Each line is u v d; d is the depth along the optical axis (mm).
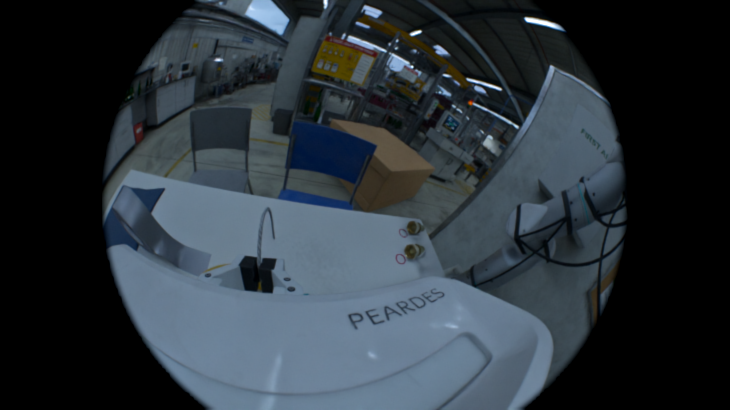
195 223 183
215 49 1218
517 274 266
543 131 335
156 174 511
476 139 2931
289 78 1738
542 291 259
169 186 169
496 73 1830
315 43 1394
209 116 423
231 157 1249
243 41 2109
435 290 56
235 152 1326
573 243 176
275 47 4610
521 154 483
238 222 245
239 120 533
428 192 2513
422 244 425
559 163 226
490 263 355
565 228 122
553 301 176
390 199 1681
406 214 1787
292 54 1440
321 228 332
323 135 650
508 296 421
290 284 59
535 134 385
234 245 212
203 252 164
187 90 1048
